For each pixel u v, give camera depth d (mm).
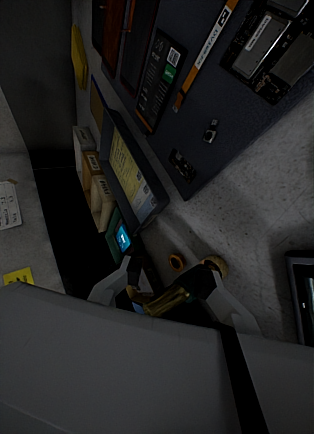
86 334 51
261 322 126
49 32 295
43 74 357
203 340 51
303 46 58
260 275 116
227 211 127
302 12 55
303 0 54
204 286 85
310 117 68
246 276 128
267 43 67
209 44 88
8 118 412
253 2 67
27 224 441
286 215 90
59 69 361
